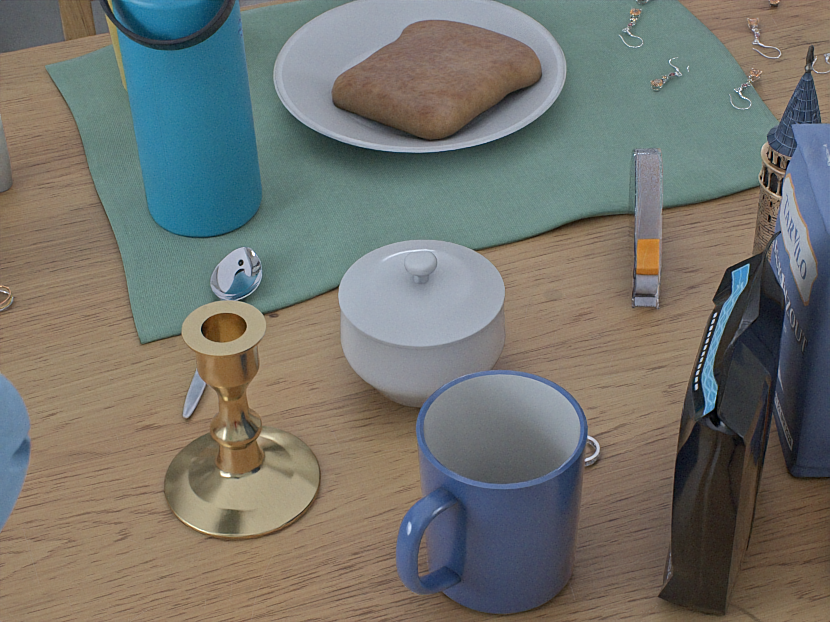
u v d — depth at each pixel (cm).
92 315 109.0
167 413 102.3
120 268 112.3
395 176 118.6
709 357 85.3
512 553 87.2
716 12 133.3
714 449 82.5
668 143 120.7
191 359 105.7
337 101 123.4
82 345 106.9
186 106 107.1
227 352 89.5
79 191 118.5
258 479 96.2
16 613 91.5
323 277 110.5
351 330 99.3
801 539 94.0
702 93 124.8
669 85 125.8
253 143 112.6
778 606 90.6
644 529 94.8
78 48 131.7
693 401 84.1
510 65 122.2
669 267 111.1
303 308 109.0
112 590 92.5
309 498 96.5
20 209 117.2
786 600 90.9
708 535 85.9
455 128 119.2
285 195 117.2
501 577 88.3
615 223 114.5
